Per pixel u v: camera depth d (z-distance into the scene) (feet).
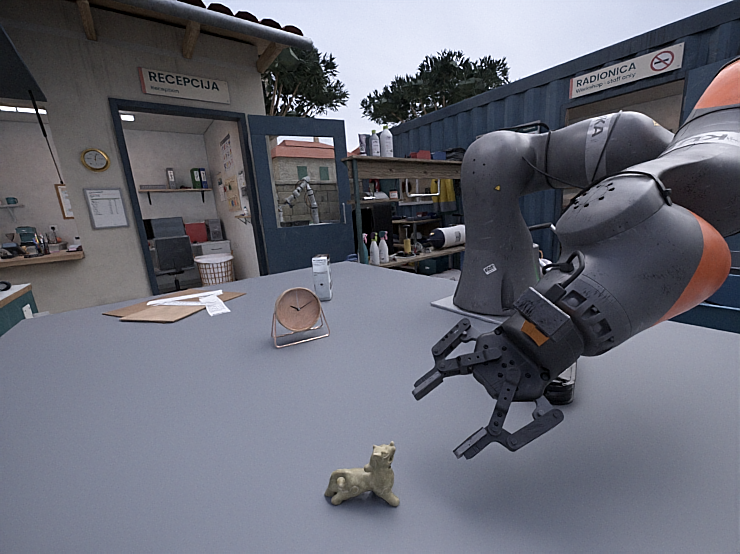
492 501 0.984
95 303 8.443
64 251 8.860
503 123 13.167
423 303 3.012
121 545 0.921
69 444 1.369
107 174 8.235
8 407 1.689
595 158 1.925
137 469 1.206
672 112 14.352
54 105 7.467
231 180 13.830
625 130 1.816
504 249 2.454
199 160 17.003
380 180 19.910
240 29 7.892
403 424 1.363
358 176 7.384
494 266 2.496
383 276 4.301
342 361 1.968
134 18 8.126
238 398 1.641
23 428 1.500
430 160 8.535
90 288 8.338
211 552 0.887
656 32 8.934
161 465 1.219
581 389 1.519
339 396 1.600
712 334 1.982
